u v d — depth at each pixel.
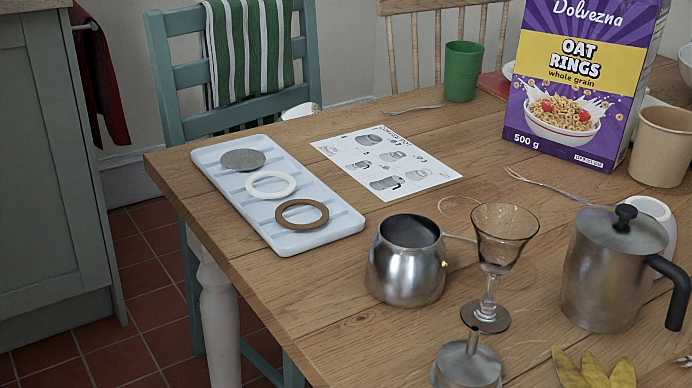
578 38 0.943
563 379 0.630
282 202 0.892
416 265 0.693
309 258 0.790
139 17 1.978
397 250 0.692
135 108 2.108
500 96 1.240
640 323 0.711
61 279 1.559
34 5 1.212
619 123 0.955
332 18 2.372
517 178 0.976
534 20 0.974
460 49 1.230
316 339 0.672
